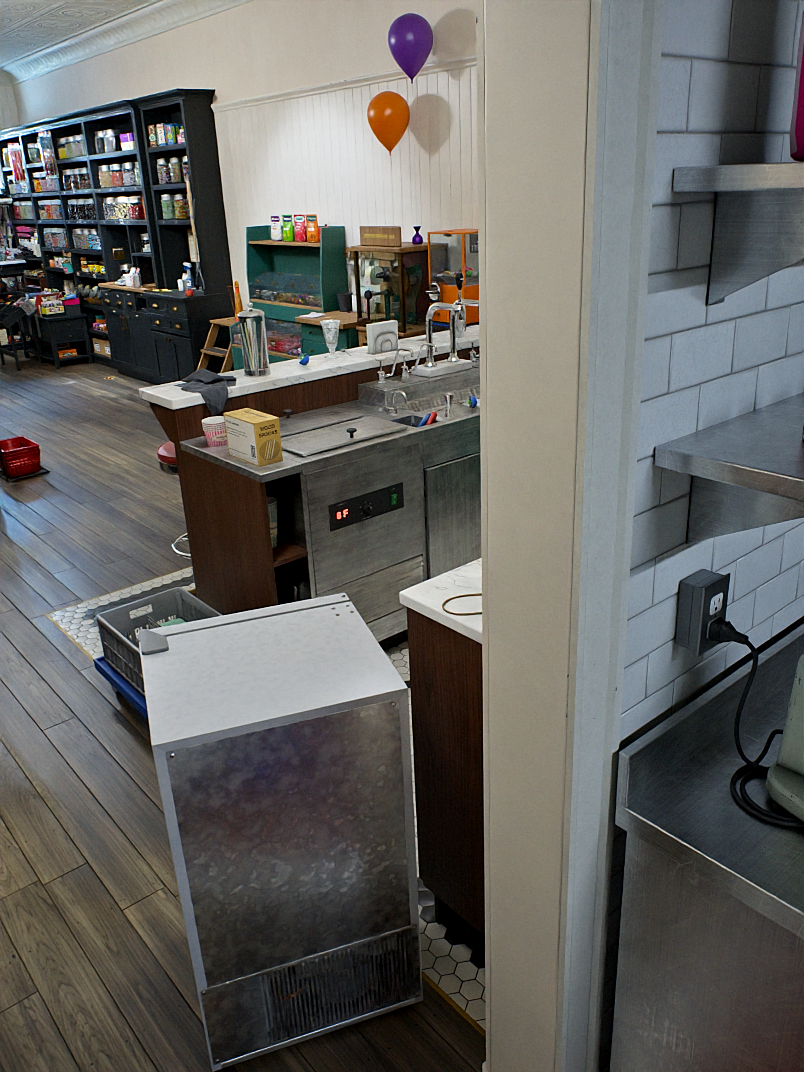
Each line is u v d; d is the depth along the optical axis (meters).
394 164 5.587
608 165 0.912
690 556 1.273
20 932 2.214
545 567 1.120
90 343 9.771
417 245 5.262
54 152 9.005
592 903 1.325
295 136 6.303
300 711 1.590
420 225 5.558
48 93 9.475
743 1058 1.205
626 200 0.942
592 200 0.914
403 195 5.602
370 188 5.829
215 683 1.693
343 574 3.128
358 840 1.739
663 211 1.016
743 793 1.254
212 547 3.211
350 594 3.189
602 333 0.978
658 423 1.126
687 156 1.018
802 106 0.963
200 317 7.440
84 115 8.135
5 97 10.197
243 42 6.474
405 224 5.663
